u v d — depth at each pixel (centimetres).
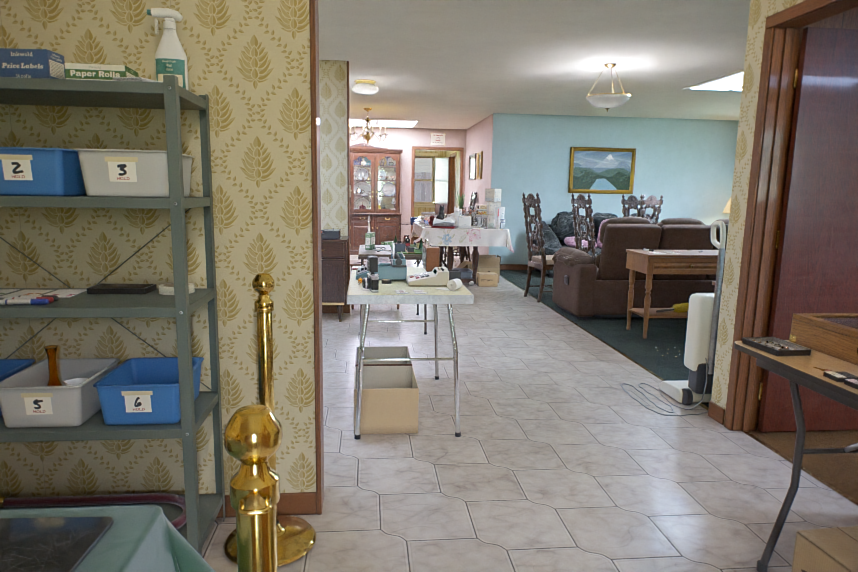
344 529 220.2
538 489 252.3
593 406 351.9
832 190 296.8
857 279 306.0
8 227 203.2
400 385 345.1
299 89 204.9
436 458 279.9
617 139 949.9
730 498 247.4
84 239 206.2
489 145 953.3
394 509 234.5
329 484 253.6
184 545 96.4
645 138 953.9
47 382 207.0
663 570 199.2
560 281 633.3
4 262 204.9
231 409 221.0
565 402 357.8
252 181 208.4
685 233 576.5
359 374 296.8
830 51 285.2
